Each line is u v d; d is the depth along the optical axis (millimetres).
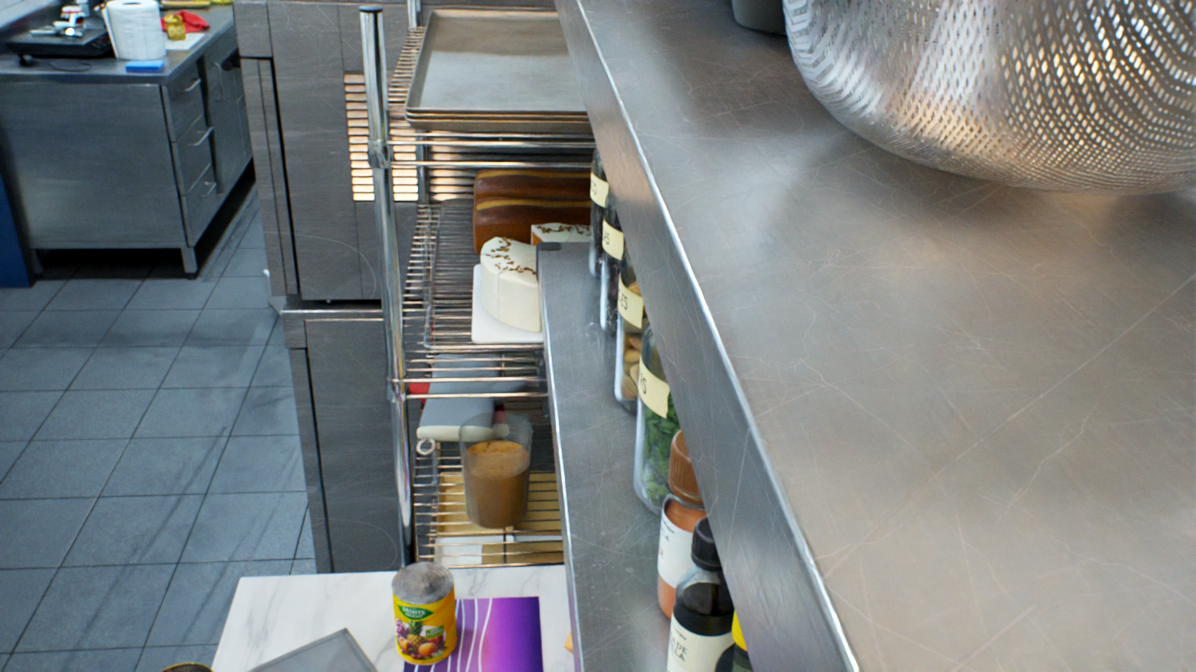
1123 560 149
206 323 3828
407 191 1916
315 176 1883
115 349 3627
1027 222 271
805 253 246
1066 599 141
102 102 3758
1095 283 237
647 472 692
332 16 1749
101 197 3931
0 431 3150
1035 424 181
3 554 2658
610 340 913
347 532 2293
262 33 1750
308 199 1903
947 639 133
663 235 267
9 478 2943
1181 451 175
